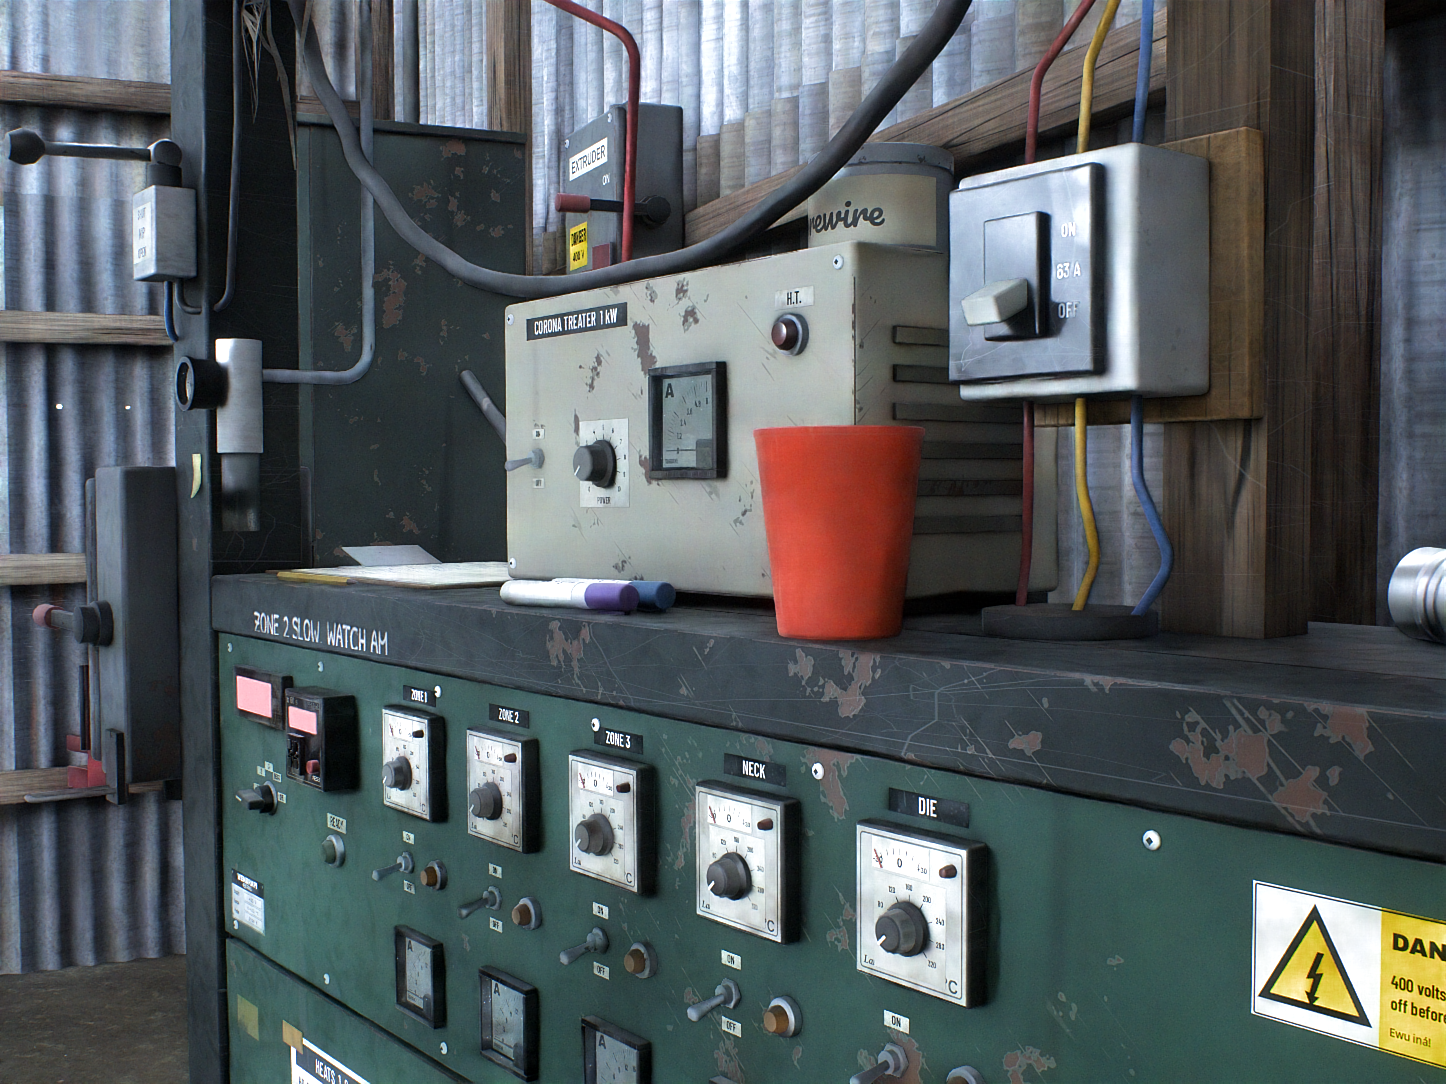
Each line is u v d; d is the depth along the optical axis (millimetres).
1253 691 563
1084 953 628
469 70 3274
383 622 1113
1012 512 950
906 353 890
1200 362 746
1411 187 1100
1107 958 619
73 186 3575
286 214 1425
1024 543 815
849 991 740
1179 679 599
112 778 1445
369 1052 1164
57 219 3567
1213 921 579
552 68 2804
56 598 3586
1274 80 742
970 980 663
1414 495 1105
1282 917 556
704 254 996
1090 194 719
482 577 1242
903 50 1709
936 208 944
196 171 1391
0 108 3500
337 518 2273
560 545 1109
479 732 993
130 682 1436
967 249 780
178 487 1448
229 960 1391
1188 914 588
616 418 1049
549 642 936
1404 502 1113
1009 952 660
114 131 3617
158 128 3663
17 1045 3101
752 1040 800
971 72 1586
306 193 2240
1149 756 595
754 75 2051
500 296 2369
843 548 756
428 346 2324
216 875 1400
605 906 905
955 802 682
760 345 927
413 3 2406
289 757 1190
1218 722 570
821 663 743
